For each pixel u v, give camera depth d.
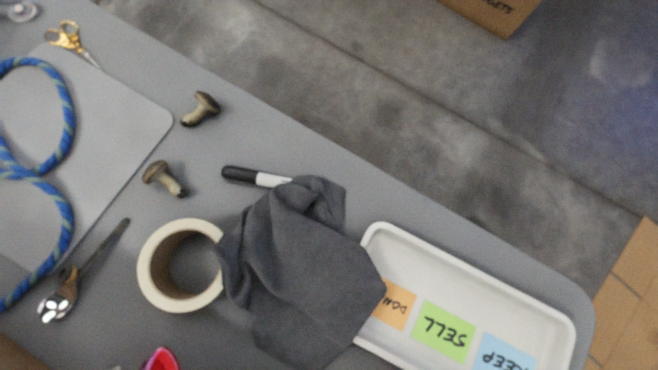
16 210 0.363
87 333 0.342
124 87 0.412
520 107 1.327
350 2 1.384
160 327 0.349
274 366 0.349
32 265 0.351
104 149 0.389
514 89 1.346
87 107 0.401
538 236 1.192
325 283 0.345
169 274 0.360
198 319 0.354
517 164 1.260
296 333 0.356
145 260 0.320
